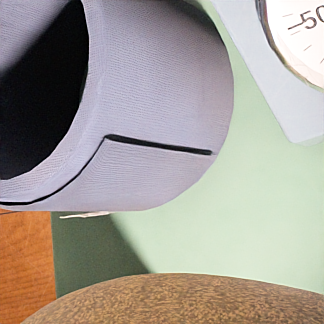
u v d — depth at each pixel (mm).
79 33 435
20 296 1417
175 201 419
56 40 426
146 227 427
